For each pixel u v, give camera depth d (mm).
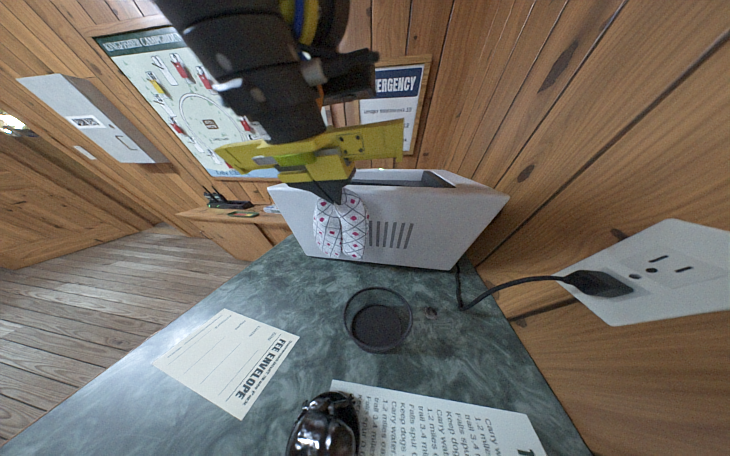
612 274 130
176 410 151
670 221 107
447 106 646
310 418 131
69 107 829
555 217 188
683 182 107
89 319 978
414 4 478
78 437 137
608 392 127
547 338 177
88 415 148
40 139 1506
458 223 215
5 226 1333
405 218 224
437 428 140
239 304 257
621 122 142
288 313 242
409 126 710
